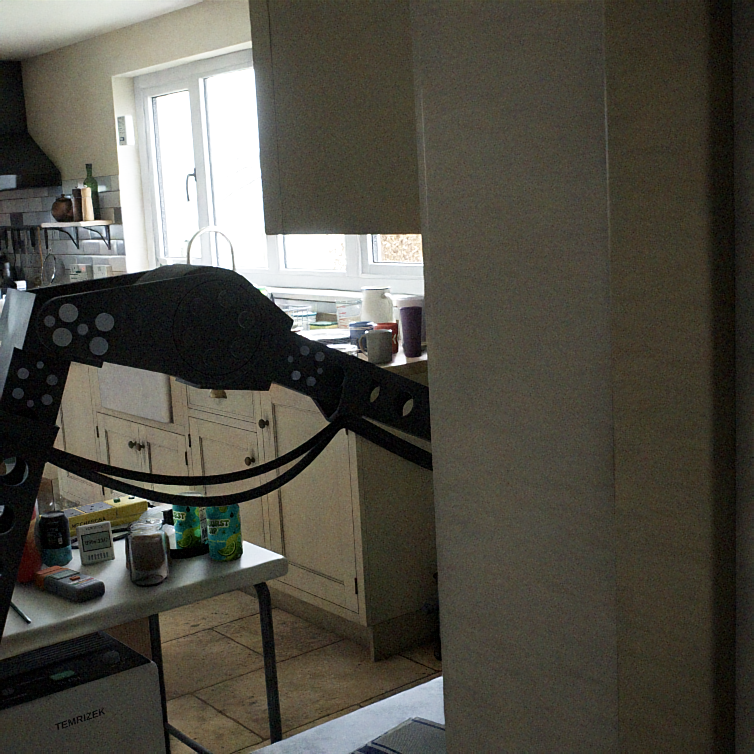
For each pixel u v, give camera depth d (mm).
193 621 3988
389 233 627
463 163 354
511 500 359
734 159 279
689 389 285
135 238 5738
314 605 3872
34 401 622
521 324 344
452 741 400
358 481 3450
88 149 5887
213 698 3364
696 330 281
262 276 4984
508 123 337
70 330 603
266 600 2289
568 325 330
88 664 2182
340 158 651
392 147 614
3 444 608
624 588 311
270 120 700
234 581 2193
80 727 2097
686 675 299
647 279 290
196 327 638
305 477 3685
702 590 291
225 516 2236
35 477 627
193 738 3119
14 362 615
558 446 340
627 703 316
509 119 336
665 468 295
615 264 298
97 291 608
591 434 329
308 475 3669
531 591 358
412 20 371
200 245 5390
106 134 5704
